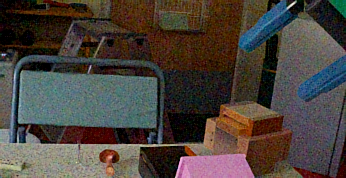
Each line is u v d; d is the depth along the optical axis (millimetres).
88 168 857
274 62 3353
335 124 2561
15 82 1311
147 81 1380
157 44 3287
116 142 2839
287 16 379
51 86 1319
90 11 2904
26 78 1306
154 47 3288
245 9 3365
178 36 3309
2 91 2431
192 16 3161
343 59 414
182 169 710
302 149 2678
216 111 3555
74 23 2259
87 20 2302
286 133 888
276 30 391
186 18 3250
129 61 1388
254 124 849
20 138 1308
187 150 859
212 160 711
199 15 3303
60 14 2765
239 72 3492
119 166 880
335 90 2525
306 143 2660
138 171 866
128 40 2012
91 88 1343
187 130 3145
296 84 2621
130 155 932
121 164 889
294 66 2606
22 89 1301
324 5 358
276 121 882
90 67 1958
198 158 708
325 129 2593
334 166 2608
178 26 3203
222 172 694
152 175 783
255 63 3523
